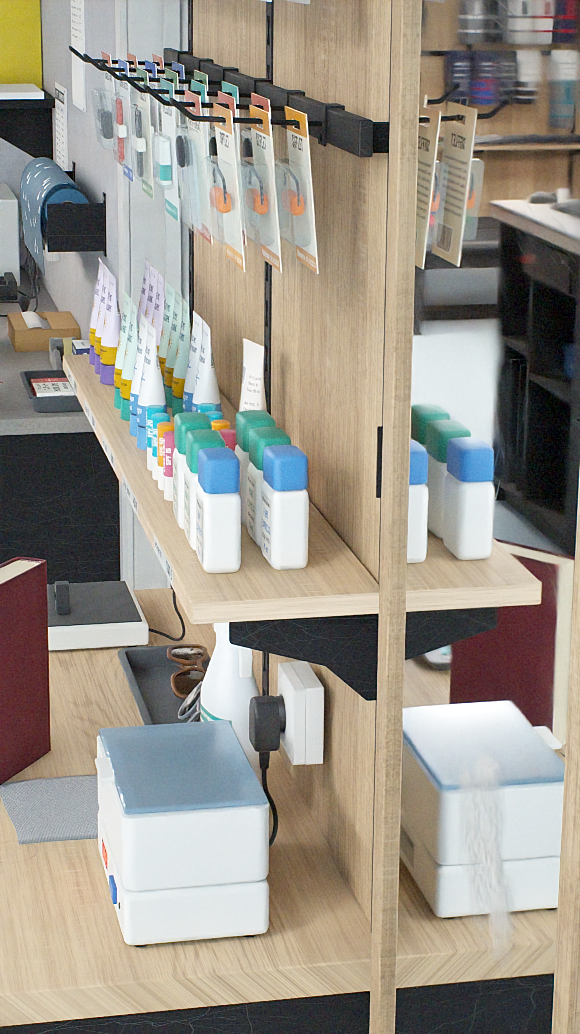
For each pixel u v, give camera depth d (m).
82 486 4.018
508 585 1.375
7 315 4.764
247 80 2.104
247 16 2.264
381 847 1.730
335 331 1.917
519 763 1.370
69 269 4.786
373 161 1.746
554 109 1.240
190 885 1.838
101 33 3.967
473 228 1.414
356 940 1.872
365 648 1.790
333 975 1.834
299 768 2.180
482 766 1.455
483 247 1.394
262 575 1.805
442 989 1.590
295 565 1.815
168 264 3.710
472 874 1.493
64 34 4.644
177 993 1.806
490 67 1.360
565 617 1.265
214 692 2.098
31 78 5.194
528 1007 1.376
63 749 2.303
